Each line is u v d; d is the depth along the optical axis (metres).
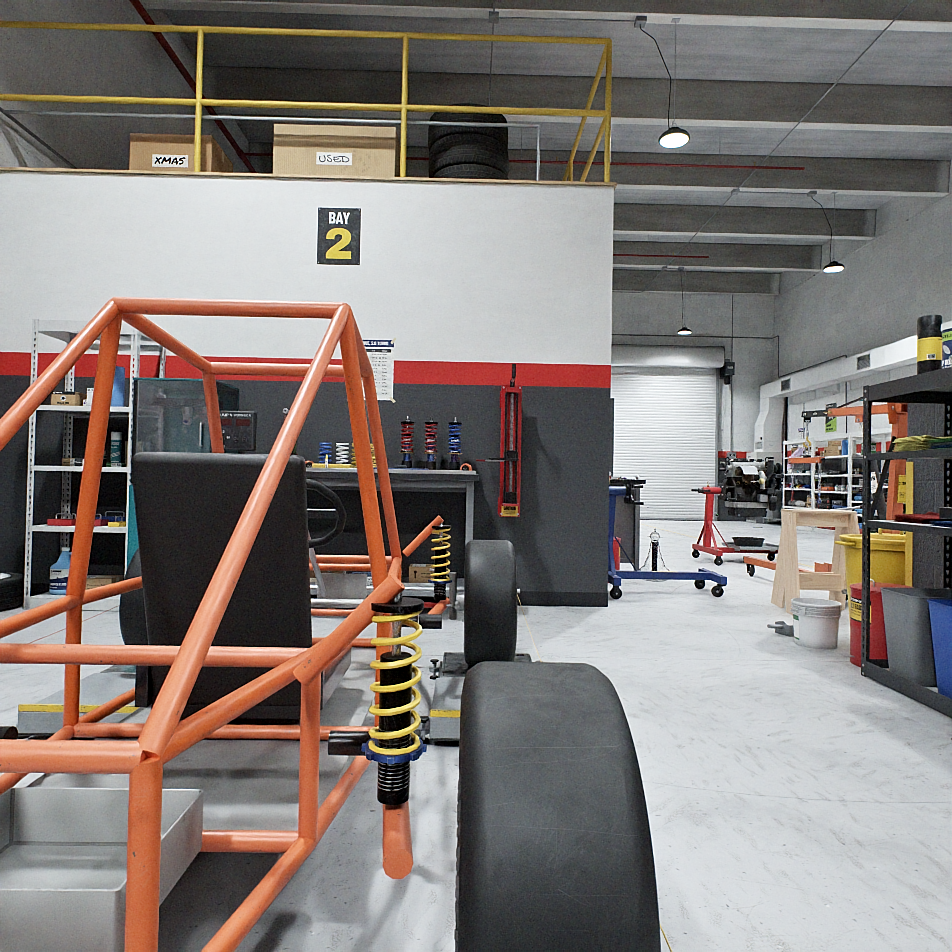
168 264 4.669
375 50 7.978
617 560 5.839
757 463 7.506
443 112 4.999
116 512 4.633
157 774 0.699
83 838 1.042
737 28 7.476
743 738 2.288
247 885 1.414
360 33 4.740
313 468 4.065
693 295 16.293
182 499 1.480
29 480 4.212
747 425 16.256
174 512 1.486
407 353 4.683
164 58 7.406
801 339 14.945
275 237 4.684
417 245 4.698
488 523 4.670
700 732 2.336
